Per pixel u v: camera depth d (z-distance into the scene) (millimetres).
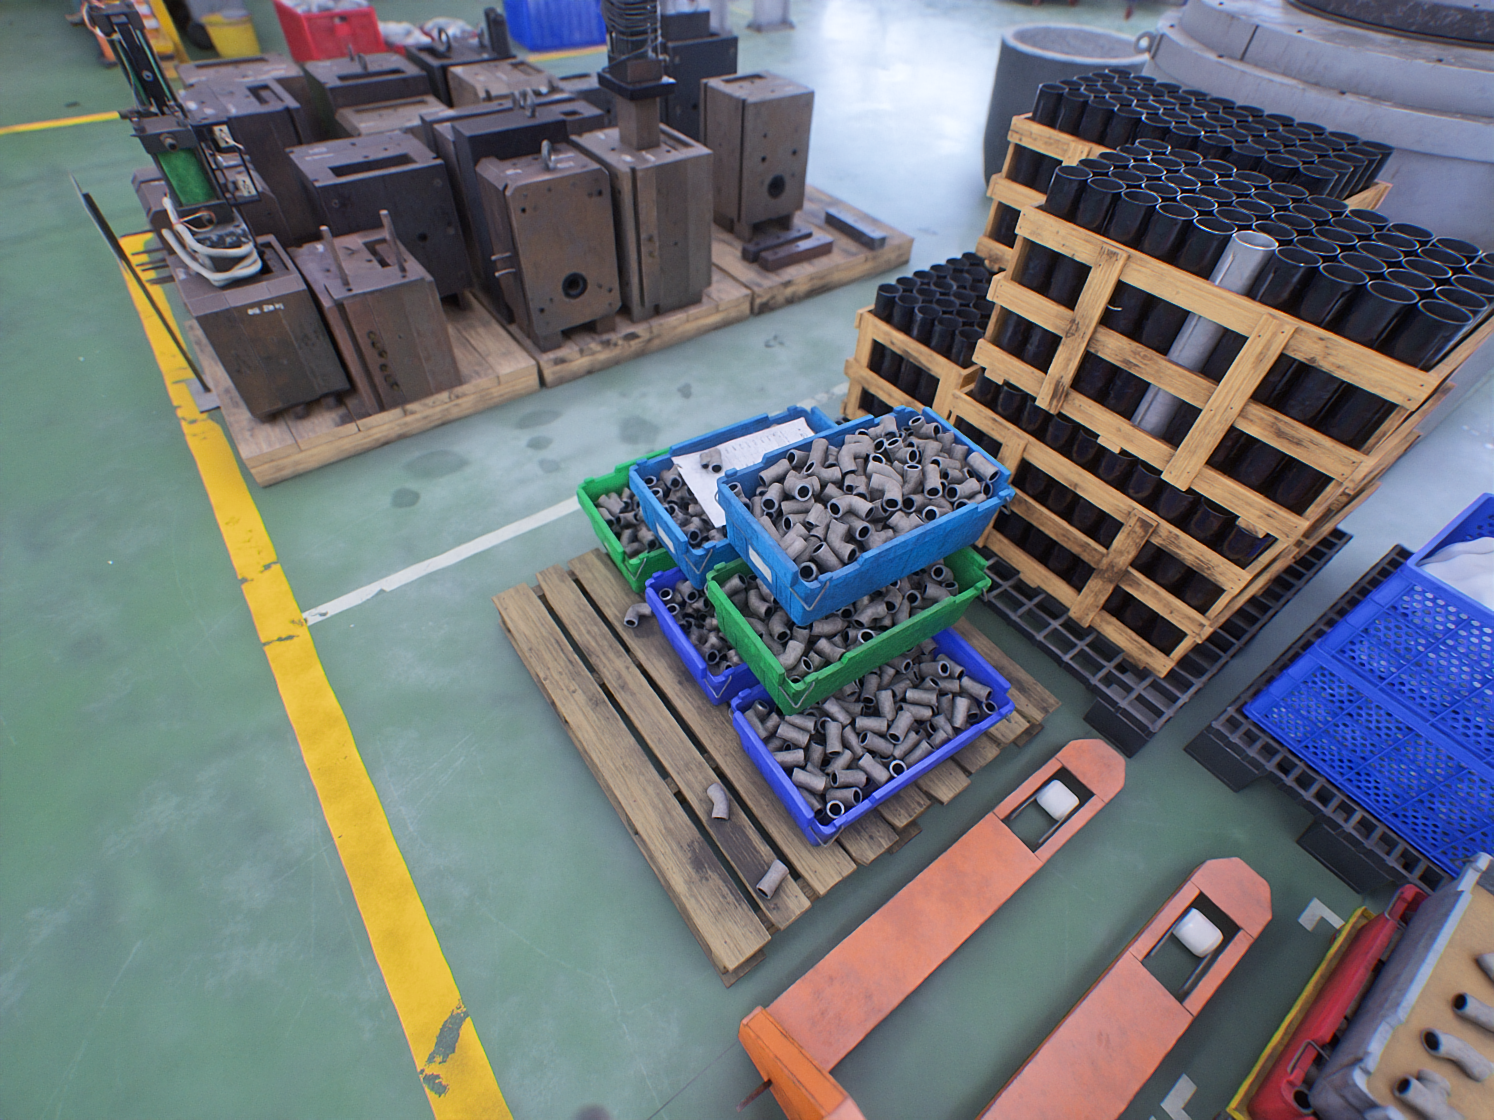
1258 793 1925
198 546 2370
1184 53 2426
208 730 1931
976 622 2281
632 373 3141
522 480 2648
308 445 2569
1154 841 1826
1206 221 1497
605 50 6661
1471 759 1511
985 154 4499
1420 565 1558
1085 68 3842
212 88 3145
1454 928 1231
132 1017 1492
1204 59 2346
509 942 1613
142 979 1538
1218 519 1667
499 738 1948
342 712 1982
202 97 3060
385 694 2025
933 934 1580
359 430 2658
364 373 2558
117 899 1642
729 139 3421
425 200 2778
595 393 3031
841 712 1706
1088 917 1696
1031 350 1883
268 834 1753
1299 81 2167
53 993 1515
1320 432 1457
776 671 1490
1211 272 1505
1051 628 2087
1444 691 1507
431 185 2758
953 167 4977
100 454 2655
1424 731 1564
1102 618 2027
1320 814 1745
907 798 1731
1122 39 4233
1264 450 1542
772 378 3157
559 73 6116
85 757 1867
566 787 1862
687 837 1648
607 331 3092
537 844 1761
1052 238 1683
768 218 3680
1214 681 2164
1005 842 1724
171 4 6492
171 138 2007
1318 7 2348
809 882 1594
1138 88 2128
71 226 3873
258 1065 1446
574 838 1775
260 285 2286
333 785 1841
